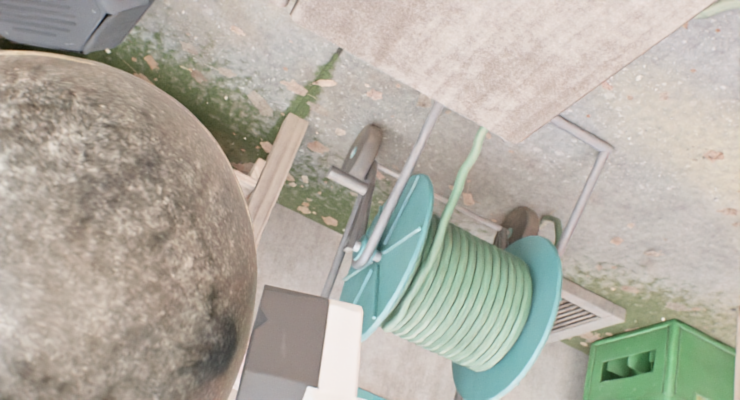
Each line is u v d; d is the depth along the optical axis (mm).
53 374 82
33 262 82
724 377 2192
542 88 351
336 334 96
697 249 1854
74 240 84
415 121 1756
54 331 82
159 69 1904
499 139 1715
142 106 100
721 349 2228
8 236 81
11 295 80
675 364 2125
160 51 1833
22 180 84
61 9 1362
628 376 2412
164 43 1798
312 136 1956
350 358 93
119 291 87
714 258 1865
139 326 88
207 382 100
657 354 2199
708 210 1702
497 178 1857
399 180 1490
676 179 1641
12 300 80
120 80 103
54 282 82
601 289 2195
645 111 1485
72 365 83
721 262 1871
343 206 2247
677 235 1828
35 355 81
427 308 1424
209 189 104
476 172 1863
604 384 2364
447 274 1428
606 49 317
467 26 331
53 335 82
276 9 1564
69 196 86
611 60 322
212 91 1917
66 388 83
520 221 1878
